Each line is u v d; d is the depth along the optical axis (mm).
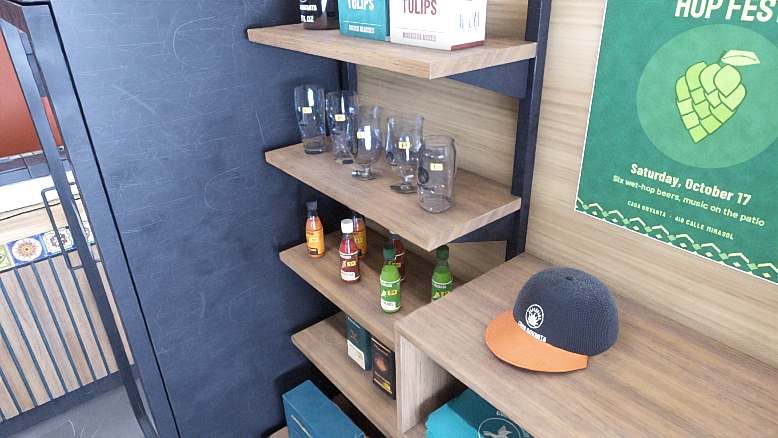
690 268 840
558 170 981
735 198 753
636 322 887
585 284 822
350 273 1292
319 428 1455
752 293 778
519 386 763
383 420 1291
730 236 774
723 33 702
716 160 757
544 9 879
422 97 1216
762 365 788
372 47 895
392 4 906
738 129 723
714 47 715
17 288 2073
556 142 966
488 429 964
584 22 852
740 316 802
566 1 865
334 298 1264
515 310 867
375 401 1347
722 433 680
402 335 894
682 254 843
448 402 1015
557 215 1015
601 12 825
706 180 777
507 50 857
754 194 732
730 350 819
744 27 681
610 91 851
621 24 804
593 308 794
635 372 782
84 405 2410
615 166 885
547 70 934
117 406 2399
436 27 847
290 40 1050
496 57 846
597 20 834
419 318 913
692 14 724
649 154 832
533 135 985
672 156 805
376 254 1433
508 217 1052
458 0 814
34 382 2239
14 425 2257
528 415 715
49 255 2111
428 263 1384
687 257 838
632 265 920
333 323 1641
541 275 855
